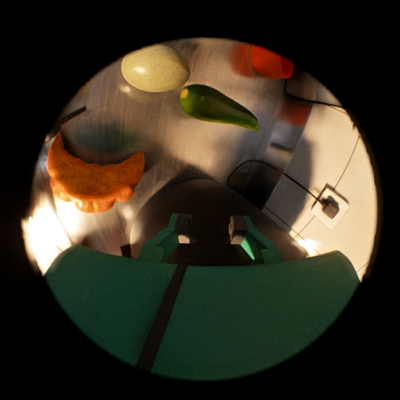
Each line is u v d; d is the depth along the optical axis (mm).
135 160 129
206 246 122
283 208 333
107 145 110
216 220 143
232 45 74
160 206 173
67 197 74
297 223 302
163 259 59
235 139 235
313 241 263
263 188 348
